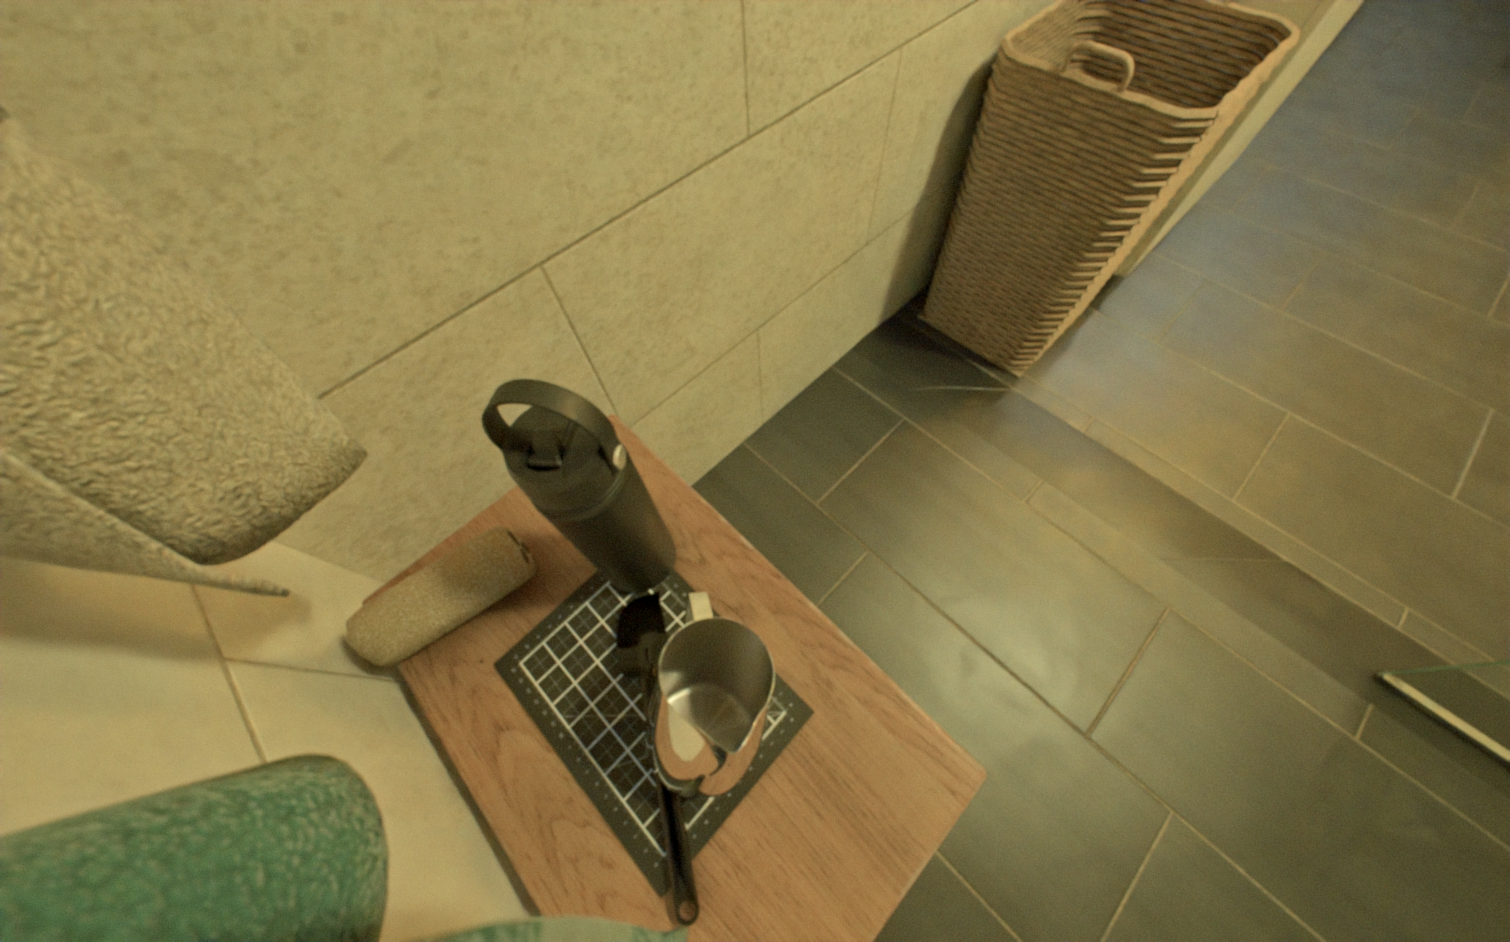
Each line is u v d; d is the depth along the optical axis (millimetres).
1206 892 697
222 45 269
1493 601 869
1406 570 900
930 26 669
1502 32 1744
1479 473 981
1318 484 985
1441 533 929
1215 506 973
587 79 409
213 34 265
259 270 338
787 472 1037
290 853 118
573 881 363
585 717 411
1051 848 727
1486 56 1677
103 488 174
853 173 753
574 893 360
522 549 450
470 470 582
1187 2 800
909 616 890
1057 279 914
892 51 646
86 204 163
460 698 425
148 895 94
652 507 382
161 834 102
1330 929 673
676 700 403
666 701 295
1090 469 1010
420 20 318
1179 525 947
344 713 375
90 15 237
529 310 505
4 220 144
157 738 250
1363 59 1701
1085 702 814
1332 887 694
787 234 731
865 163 759
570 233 484
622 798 383
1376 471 992
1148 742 784
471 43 343
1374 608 872
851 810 376
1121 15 864
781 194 667
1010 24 803
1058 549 936
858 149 725
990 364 1159
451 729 414
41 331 150
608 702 416
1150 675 829
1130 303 1229
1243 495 981
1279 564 911
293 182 323
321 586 477
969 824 745
